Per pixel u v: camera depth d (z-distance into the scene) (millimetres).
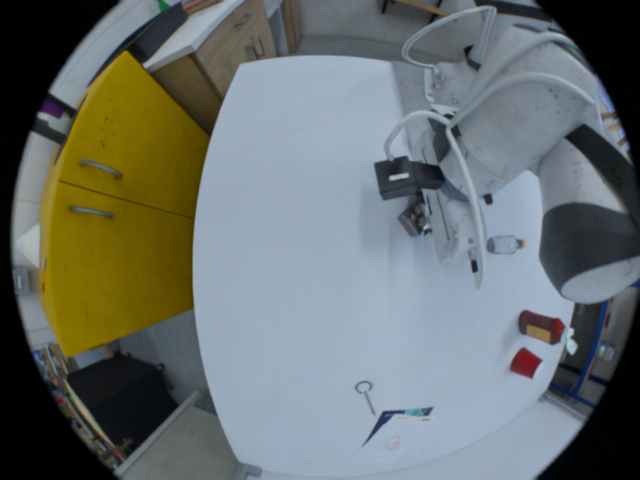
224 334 312
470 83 210
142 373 752
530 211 332
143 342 1008
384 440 293
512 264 323
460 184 153
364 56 1170
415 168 185
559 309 314
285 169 331
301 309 317
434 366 310
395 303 318
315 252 323
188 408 739
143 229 347
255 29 432
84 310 141
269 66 350
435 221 238
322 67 349
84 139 112
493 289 320
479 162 117
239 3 234
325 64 350
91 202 172
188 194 534
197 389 995
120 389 458
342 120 338
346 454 291
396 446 290
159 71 237
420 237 325
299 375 309
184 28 205
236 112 340
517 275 322
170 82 296
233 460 451
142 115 253
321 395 306
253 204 327
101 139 158
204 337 311
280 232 324
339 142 335
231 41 343
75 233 135
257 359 310
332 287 319
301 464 286
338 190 329
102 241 212
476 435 286
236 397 302
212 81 360
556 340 168
